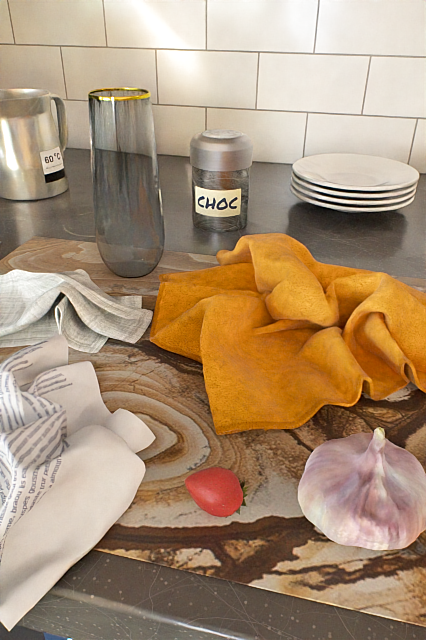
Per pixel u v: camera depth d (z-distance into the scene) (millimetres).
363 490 214
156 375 339
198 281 428
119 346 367
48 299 363
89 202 627
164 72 754
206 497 232
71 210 603
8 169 610
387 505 211
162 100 775
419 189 682
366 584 219
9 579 221
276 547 234
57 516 231
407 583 220
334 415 308
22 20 763
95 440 233
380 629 205
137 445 267
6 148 599
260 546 234
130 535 238
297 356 354
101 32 746
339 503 216
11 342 368
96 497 236
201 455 280
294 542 236
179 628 208
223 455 280
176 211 604
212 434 294
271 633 204
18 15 760
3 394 261
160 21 720
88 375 303
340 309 370
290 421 299
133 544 234
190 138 795
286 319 363
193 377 338
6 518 199
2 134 592
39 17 755
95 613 218
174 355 358
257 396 308
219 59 728
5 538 203
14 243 522
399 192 560
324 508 221
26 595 208
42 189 629
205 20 706
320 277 390
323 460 232
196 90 756
